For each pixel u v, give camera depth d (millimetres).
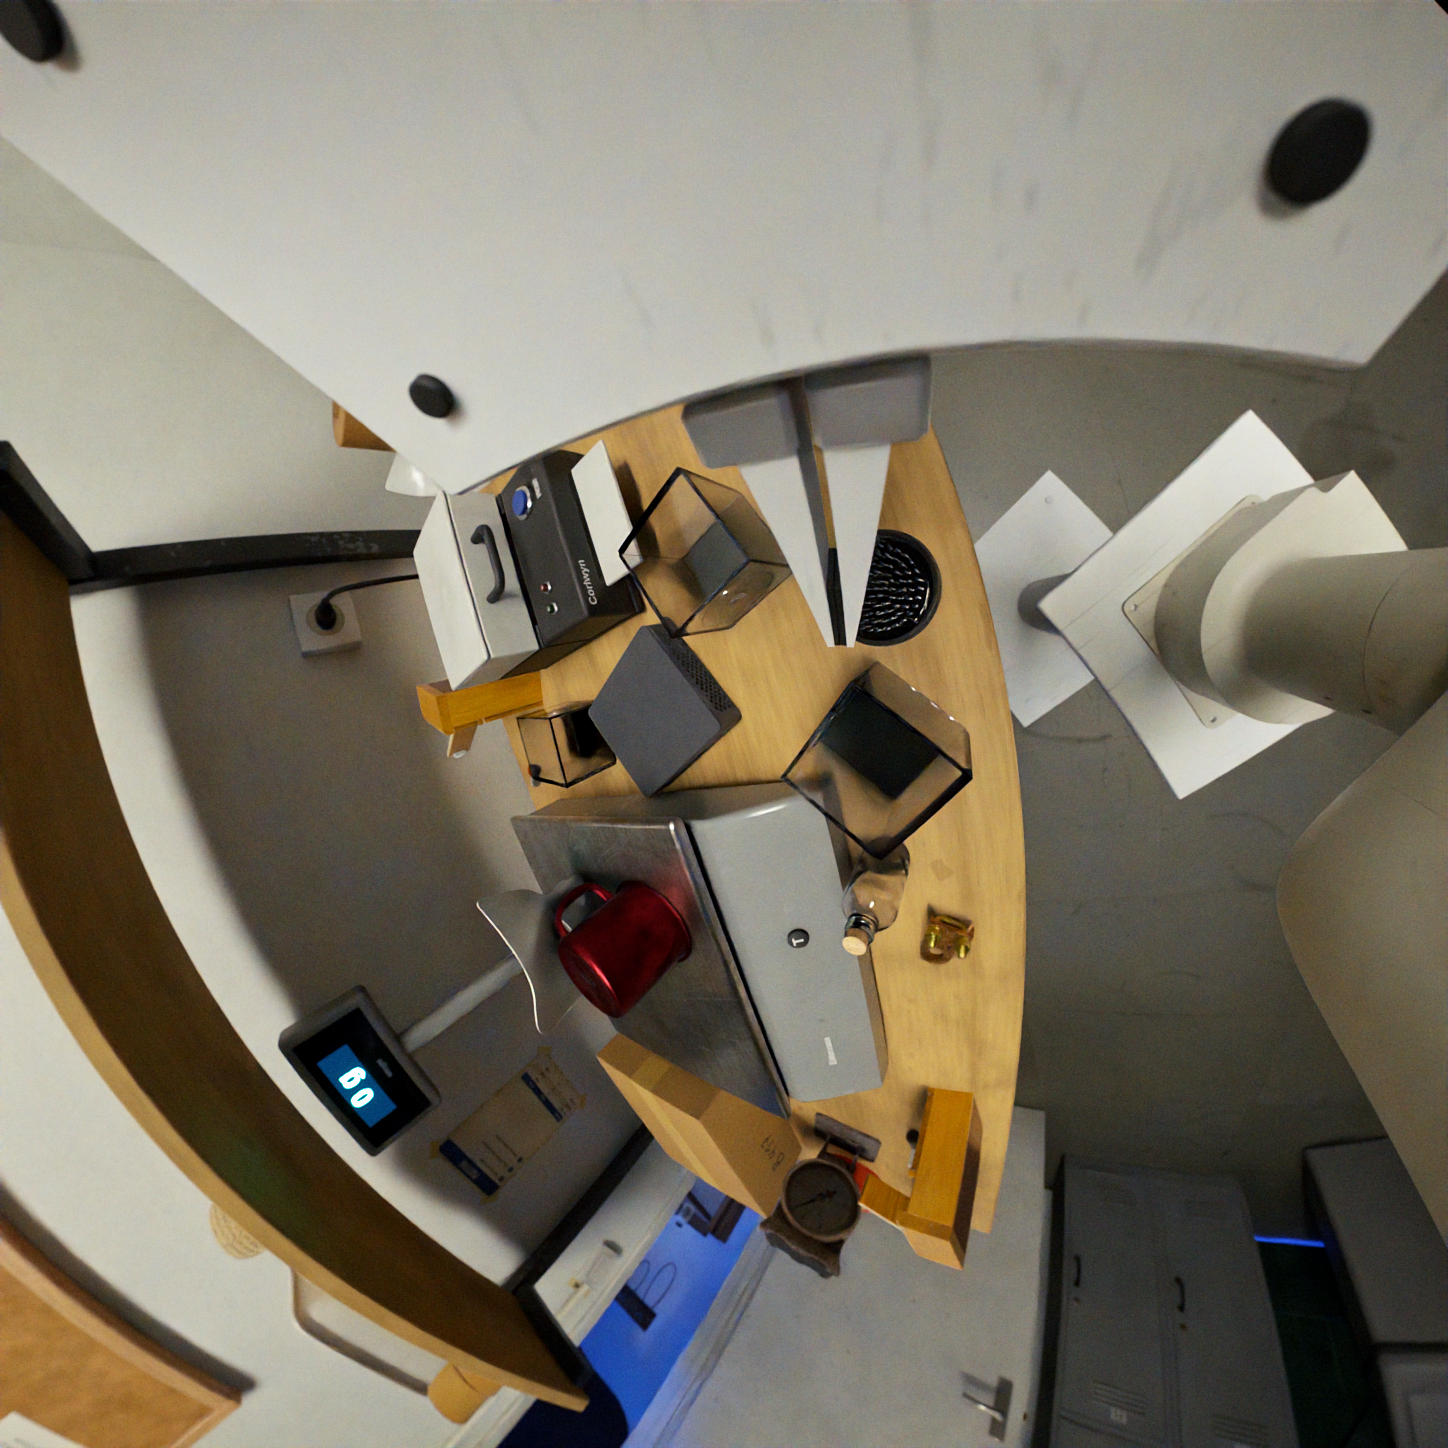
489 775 602
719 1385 525
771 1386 504
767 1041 318
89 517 200
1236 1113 571
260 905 326
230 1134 156
